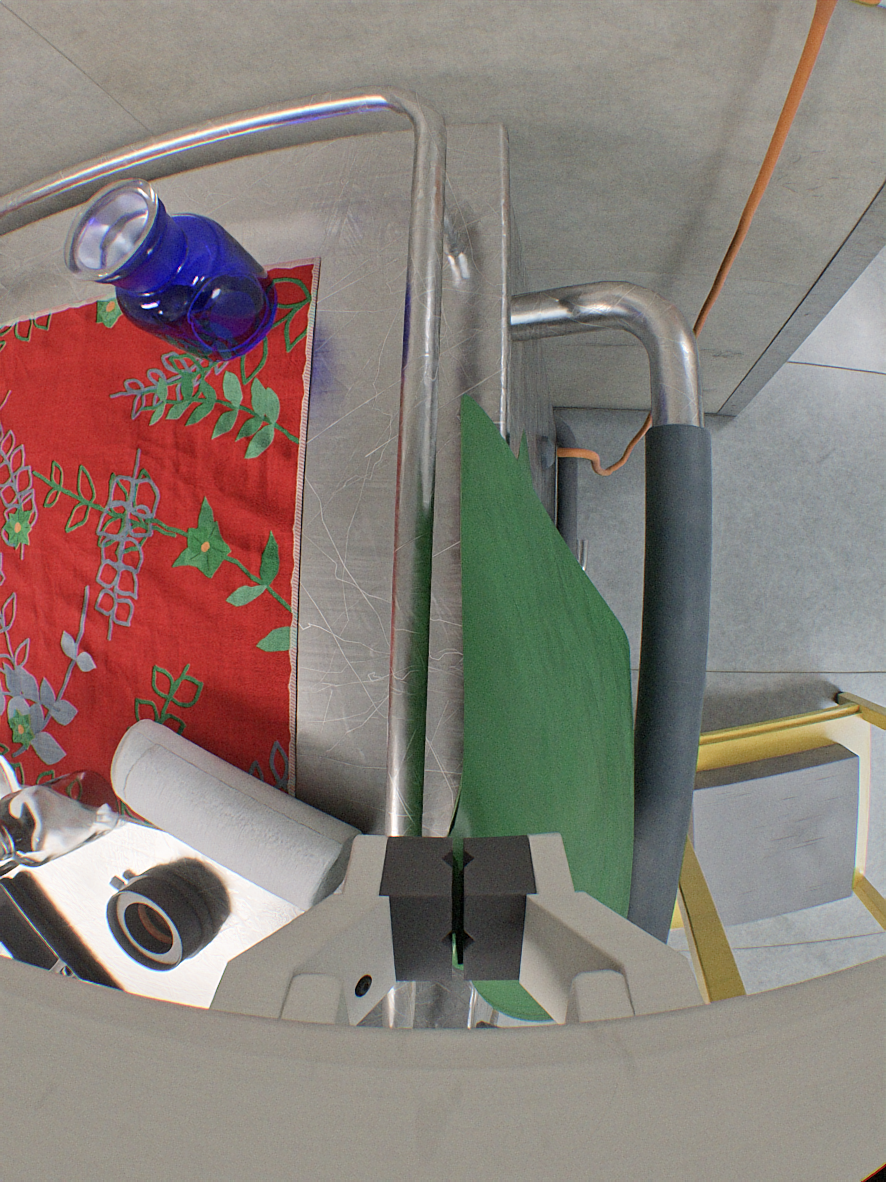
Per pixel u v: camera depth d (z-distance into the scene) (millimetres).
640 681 306
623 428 1213
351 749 301
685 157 411
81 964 334
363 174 305
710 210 483
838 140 332
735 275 601
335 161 309
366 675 300
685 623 290
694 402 294
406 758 232
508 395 292
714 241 538
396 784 233
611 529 1217
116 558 330
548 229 563
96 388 336
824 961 1085
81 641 335
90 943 339
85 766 334
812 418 1130
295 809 278
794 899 892
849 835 875
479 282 292
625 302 308
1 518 351
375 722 299
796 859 895
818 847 887
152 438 326
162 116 371
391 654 236
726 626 1167
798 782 901
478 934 83
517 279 394
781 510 1145
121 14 250
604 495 1220
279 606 309
